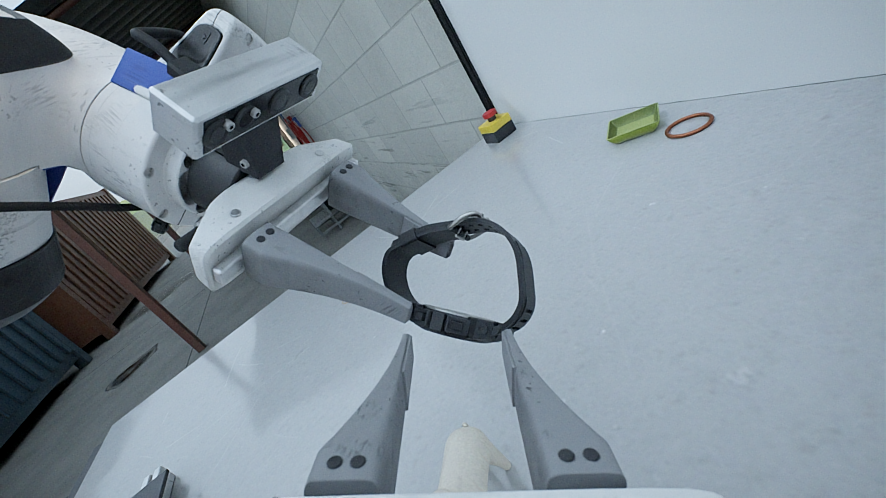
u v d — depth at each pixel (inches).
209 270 8.14
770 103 22.74
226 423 27.27
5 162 8.23
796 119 20.43
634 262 18.58
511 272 23.28
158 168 9.10
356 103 98.40
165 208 9.78
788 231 15.45
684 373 13.28
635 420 12.93
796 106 21.26
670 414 12.51
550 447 4.72
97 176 9.53
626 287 17.63
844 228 14.31
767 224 16.24
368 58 73.94
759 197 17.61
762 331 13.00
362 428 5.23
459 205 35.94
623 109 33.23
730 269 15.50
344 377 23.97
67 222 126.53
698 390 12.63
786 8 20.84
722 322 13.98
